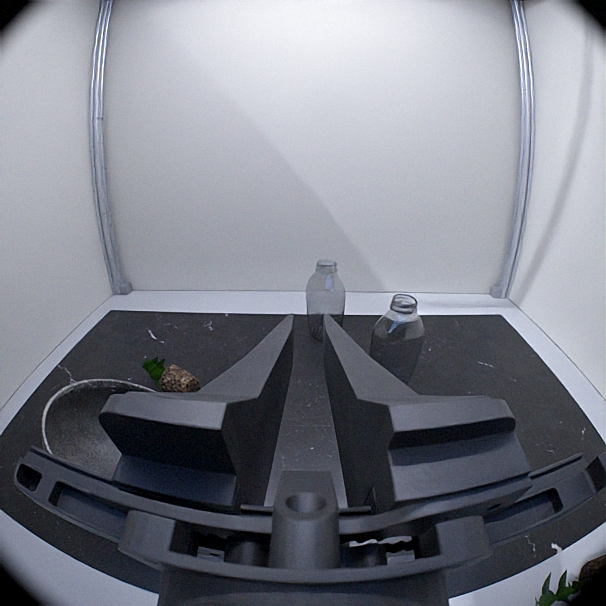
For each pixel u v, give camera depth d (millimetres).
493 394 414
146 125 580
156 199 666
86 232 616
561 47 305
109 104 543
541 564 150
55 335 511
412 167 624
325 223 693
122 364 484
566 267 489
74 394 262
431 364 497
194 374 475
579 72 292
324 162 629
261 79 541
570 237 468
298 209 679
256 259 736
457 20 432
